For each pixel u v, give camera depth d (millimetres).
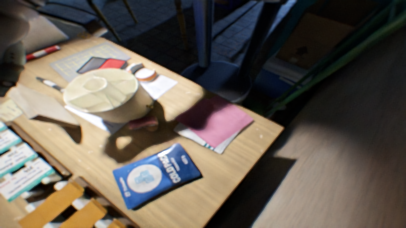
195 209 296
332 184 342
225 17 1936
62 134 368
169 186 298
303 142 634
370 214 238
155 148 355
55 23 598
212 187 316
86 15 1902
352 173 323
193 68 1141
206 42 880
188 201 303
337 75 1051
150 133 374
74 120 378
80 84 344
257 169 822
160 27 1802
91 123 384
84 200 276
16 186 274
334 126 537
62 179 309
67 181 297
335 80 992
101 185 314
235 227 527
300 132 752
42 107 318
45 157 329
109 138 365
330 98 797
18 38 177
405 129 306
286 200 425
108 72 358
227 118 385
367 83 598
